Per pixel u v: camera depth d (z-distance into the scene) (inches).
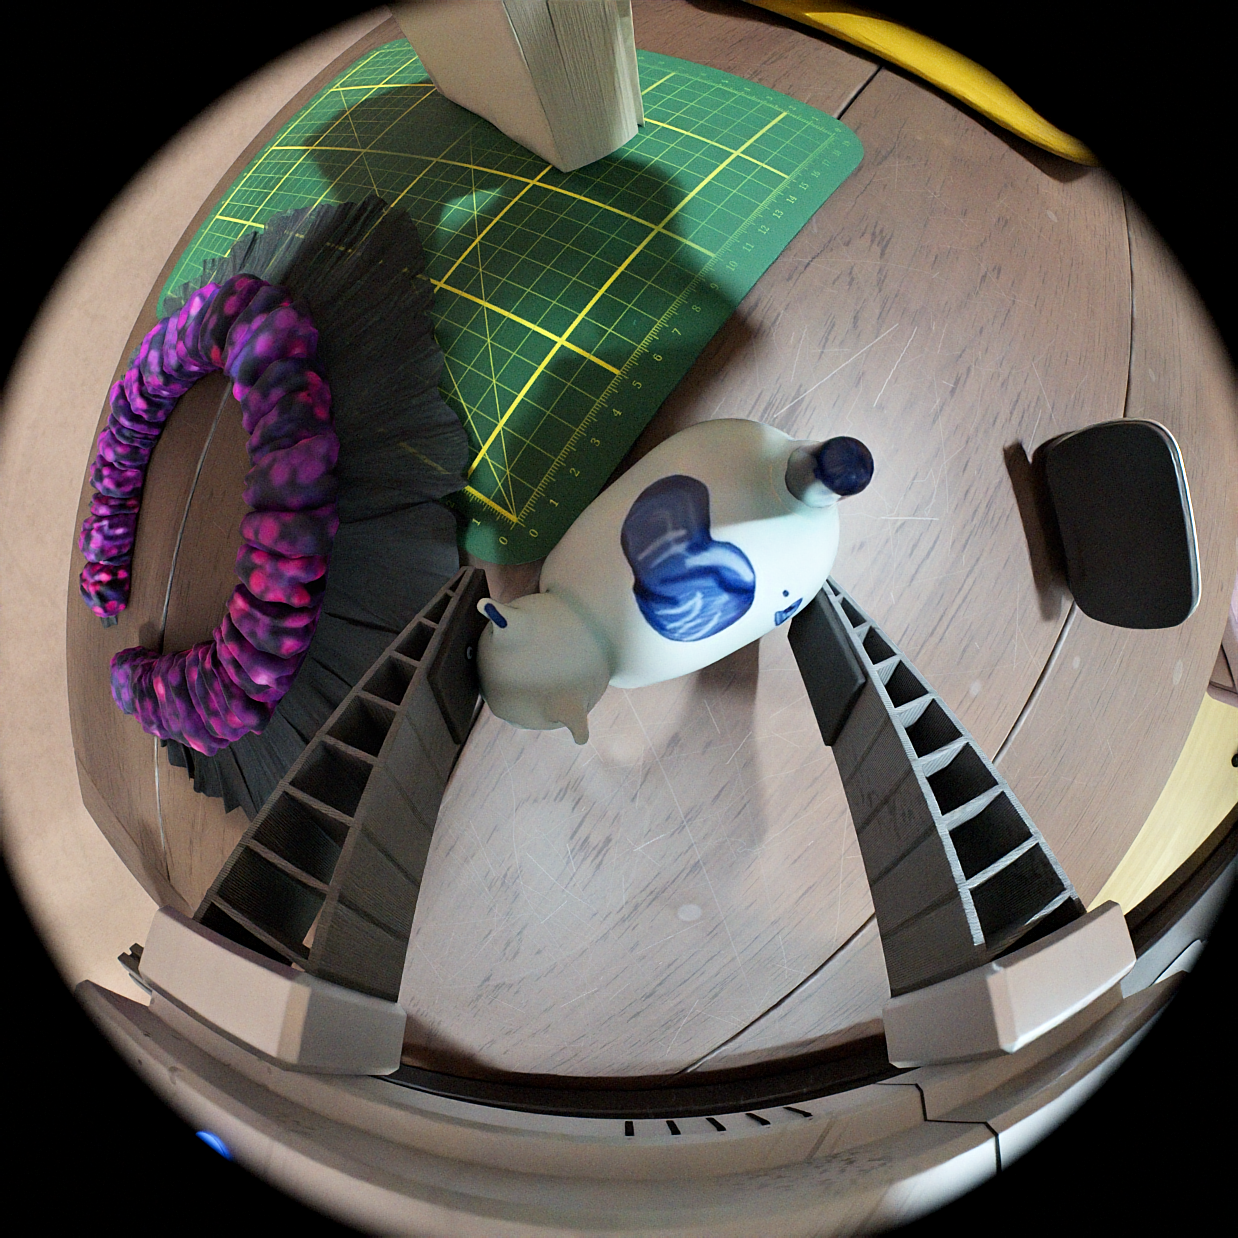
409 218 4.11
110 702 6.35
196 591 5.54
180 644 5.74
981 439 4.32
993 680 4.74
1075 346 3.83
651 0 3.09
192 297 3.63
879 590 4.73
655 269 4.29
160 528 5.47
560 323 4.48
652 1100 6.04
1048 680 4.65
